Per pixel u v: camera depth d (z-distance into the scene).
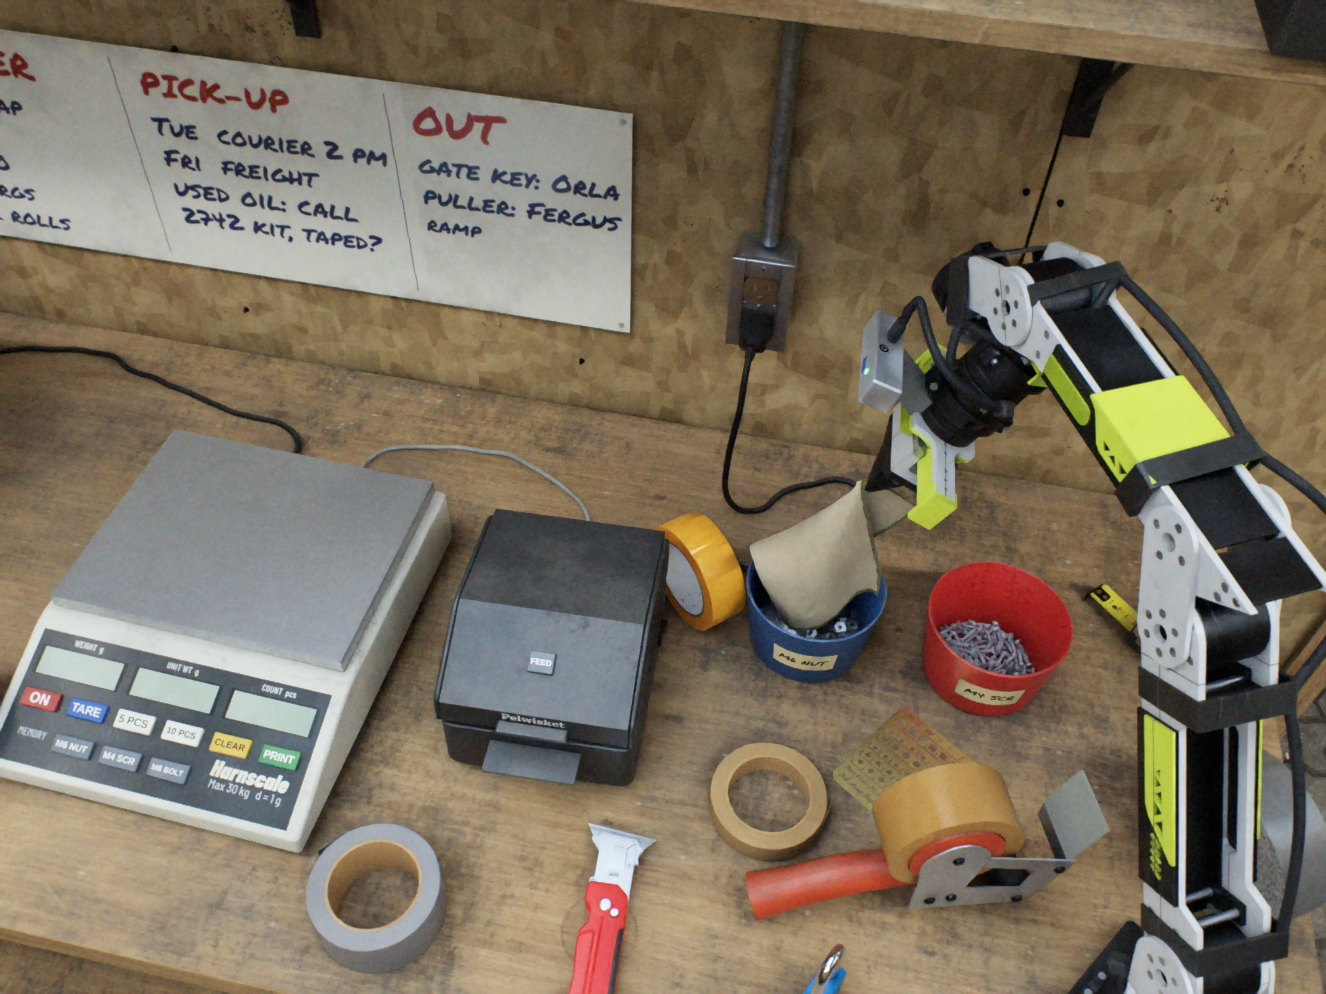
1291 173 0.990
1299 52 0.635
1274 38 0.638
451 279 1.258
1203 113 0.968
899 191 1.079
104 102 1.181
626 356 1.299
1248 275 1.068
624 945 0.939
